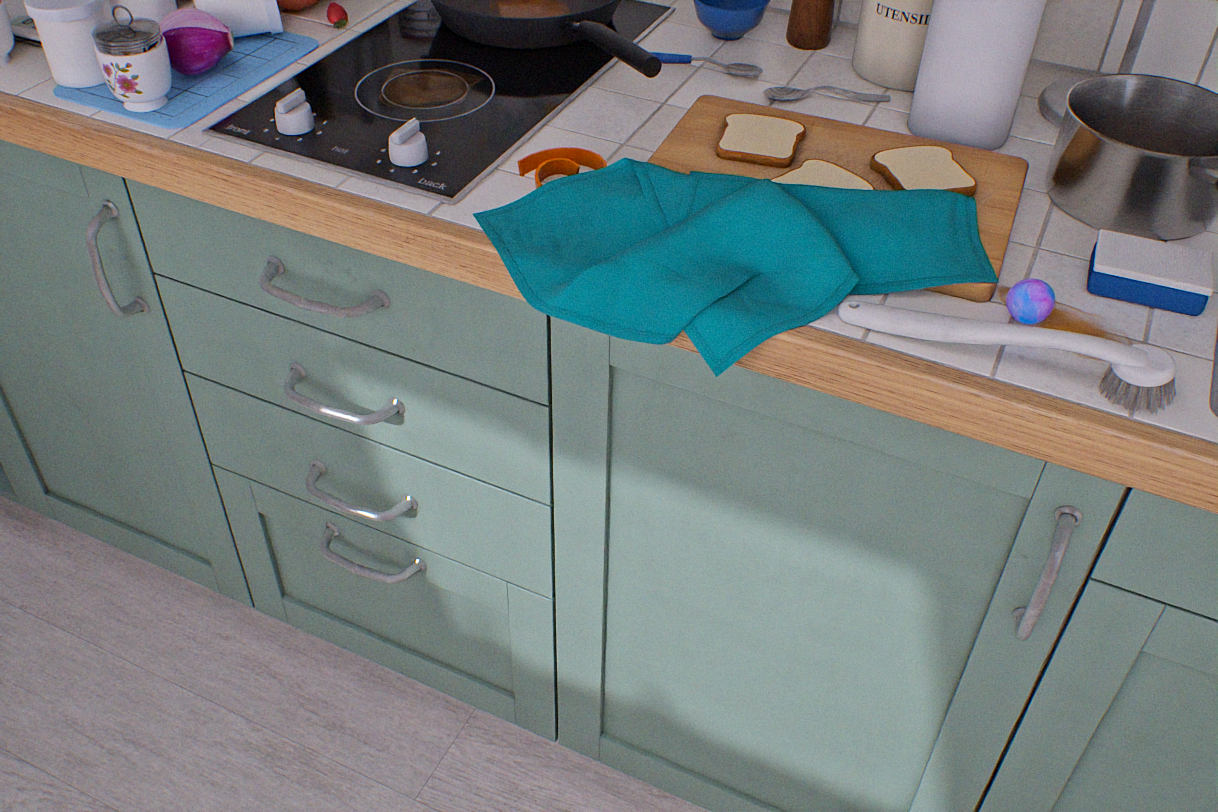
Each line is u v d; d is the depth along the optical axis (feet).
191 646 5.648
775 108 3.659
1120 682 3.170
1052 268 3.107
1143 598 2.955
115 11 3.838
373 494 4.280
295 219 3.402
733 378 3.122
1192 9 3.791
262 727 5.308
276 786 5.081
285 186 3.347
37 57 3.981
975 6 3.294
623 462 3.576
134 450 4.964
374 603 4.843
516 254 3.094
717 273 3.003
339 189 3.349
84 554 6.088
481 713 5.391
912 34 3.779
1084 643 3.141
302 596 5.098
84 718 5.324
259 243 3.675
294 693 5.453
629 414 3.430
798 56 4.126
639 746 4.589
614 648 4.238
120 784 5.072
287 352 3.971
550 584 4.122
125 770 5.124
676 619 3.956
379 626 4.948
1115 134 3.535
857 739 3.913
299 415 4.180
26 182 4.092
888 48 3.845
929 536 3.190
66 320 4.552
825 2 4.055
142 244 3.968
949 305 2.963
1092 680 3.213
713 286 2.949
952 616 3.343
